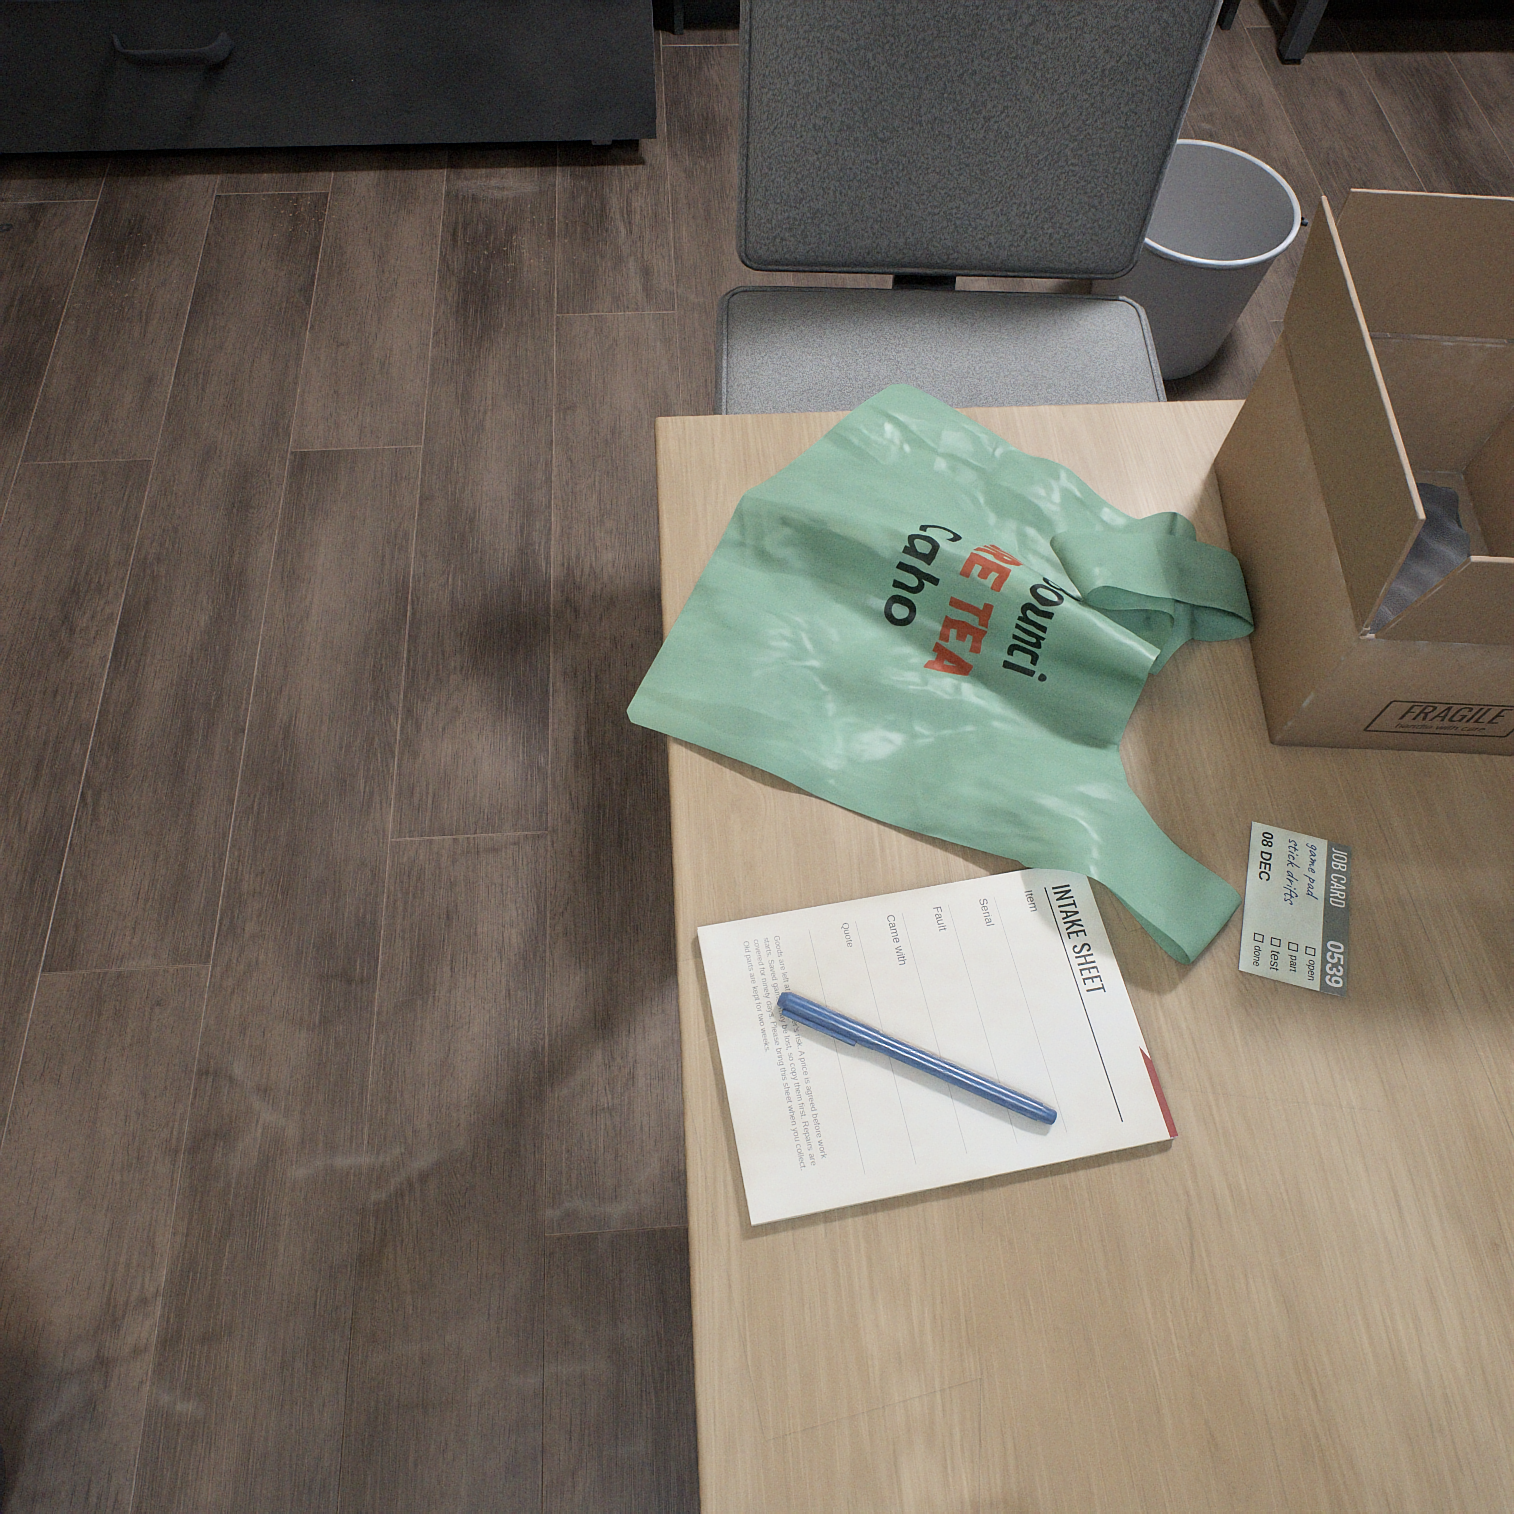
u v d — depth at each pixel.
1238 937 0.631
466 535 1.676
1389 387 0.727
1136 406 0.815
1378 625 0.713
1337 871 0.649
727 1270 0.545
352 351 1.842
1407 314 0.685
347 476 1.721
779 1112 0.573
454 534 1.676
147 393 1.788
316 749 1.505
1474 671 0.614
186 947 1.376
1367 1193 0.570
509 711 1.540
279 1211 1.242
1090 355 1.227
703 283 1.939
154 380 1.801
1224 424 0.809
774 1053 0.586
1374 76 2.278
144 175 2.029
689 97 2.178
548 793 1.485
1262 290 1.973
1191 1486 0.509
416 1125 1.288
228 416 1.770
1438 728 0.665
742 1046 0.587
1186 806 0.668
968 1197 0.564
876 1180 0.559
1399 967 0.625
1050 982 0.608
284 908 1.402
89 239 1.948
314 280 1.916
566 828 1.463
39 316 1.860
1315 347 0.636
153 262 1.926
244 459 1.731
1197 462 0.792
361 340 1.854
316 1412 1.155
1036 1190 0.566
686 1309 1.209
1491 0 2.421
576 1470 1.138
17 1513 1.107
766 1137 0.567
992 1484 0.507
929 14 1.040
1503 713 0.648
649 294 1.923
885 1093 0.579
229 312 1.875
